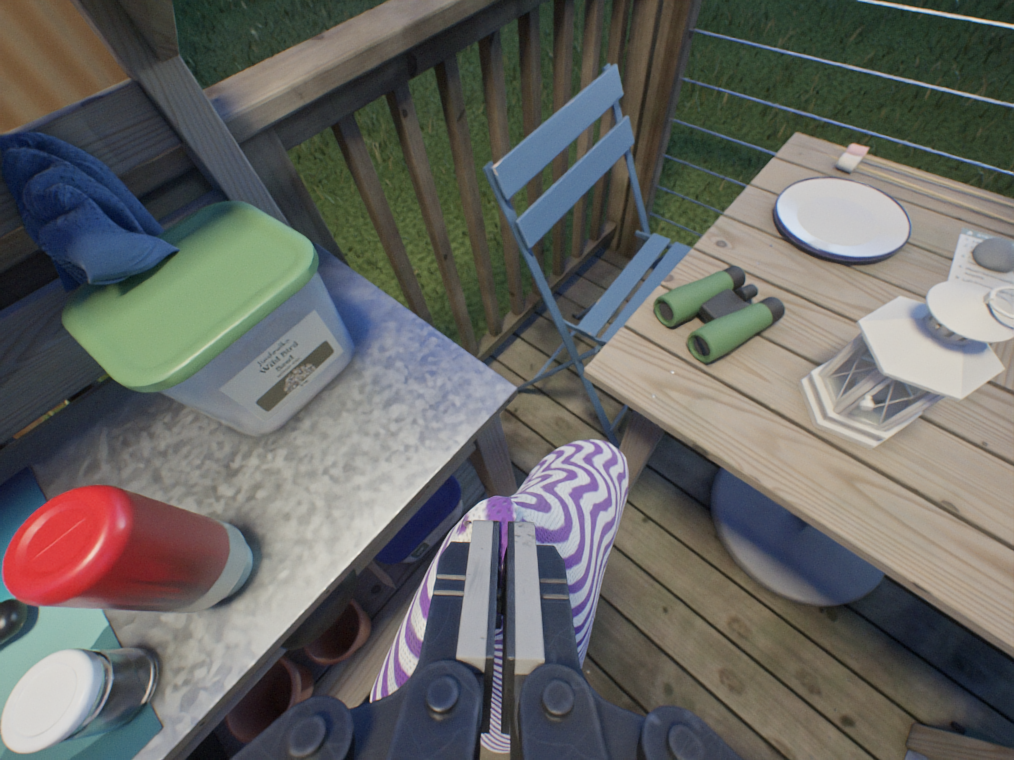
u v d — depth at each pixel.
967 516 0.469
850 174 0.774
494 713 0.260
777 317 0.594
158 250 0.387
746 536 1.098
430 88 2.530
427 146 2.296
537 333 1.548
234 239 0.405
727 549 1.120
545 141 0.770
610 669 1.017
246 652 0.355
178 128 0.437
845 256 0.646
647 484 1.238
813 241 0.675
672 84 1.152
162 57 0.395
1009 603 0.425
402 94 0.687
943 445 0.511
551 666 0.072
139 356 0.338
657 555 1.139
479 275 1.159
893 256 0.668
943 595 0.433
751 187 0.776
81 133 0.397
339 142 0.673
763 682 0.984
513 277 1.268
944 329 0.396
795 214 0.716
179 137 0.453
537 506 0.149
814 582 1.034
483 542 0.098
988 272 0.637
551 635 0.082
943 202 0.721
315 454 0.444
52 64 1.341
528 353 1.505
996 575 0.439
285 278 0.369
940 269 0.648
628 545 1.157
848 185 0.733
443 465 0.429
